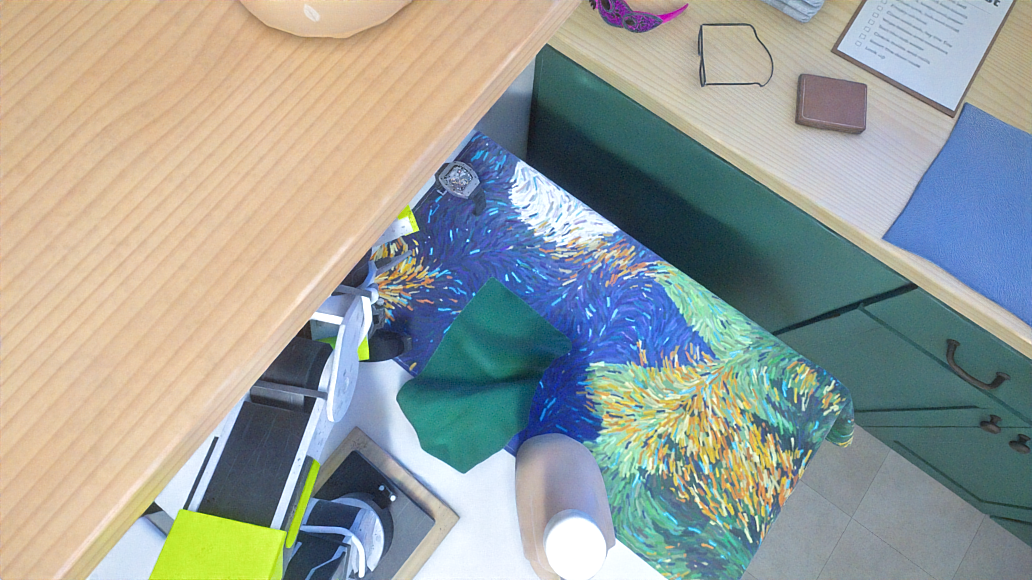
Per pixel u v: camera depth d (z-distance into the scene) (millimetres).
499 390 767
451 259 842
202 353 290
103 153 317
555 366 805
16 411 283
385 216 323
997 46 1018
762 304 1388
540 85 1222
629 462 773
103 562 741
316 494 739
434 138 321
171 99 326
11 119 322
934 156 964
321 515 601
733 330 817
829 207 941
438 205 863
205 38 336
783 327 1460
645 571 740
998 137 968
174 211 309
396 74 330
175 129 321
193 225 307
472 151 885
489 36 337
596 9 1035
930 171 952
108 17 339
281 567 364
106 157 317
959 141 966
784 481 766
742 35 1022
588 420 786
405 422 786
